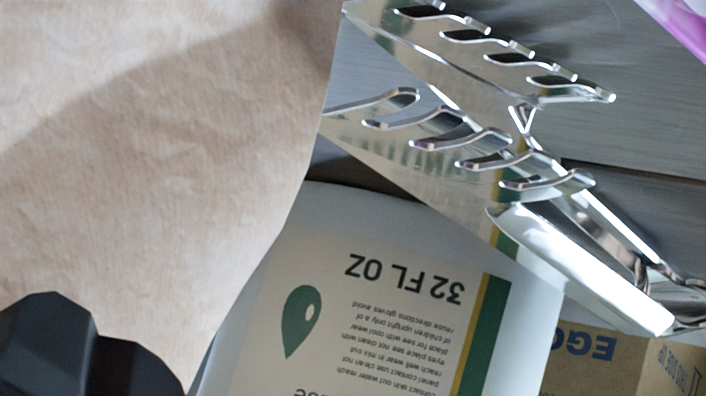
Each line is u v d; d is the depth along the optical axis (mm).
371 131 395
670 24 342
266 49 371
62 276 319
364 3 399
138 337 339
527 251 459
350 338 522
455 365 521
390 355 520
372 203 535
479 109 443
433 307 524
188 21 352
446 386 519
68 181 327
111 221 334
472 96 436
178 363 354
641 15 372
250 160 363
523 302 533
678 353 2361
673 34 345
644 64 395
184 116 351
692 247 508
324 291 528
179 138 349
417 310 524
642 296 498
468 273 528
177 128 349
